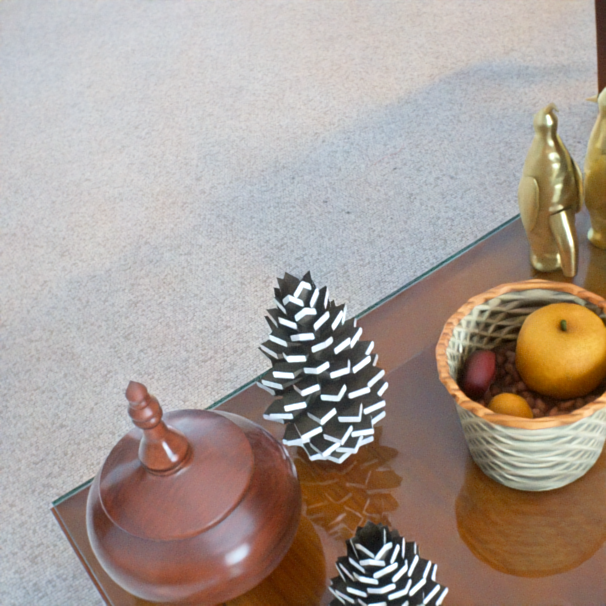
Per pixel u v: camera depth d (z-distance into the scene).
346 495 0.625
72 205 1.309
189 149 1.356
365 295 1.051
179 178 1.303
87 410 0.998
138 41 1.694
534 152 0.668
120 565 0.530
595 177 0.692
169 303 1.105
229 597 0.532
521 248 0.775
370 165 1.237
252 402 0.704
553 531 0.571
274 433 0.678
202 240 1.184
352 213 1.166
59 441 0.971
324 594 0.571
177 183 1.294
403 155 1.240
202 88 1.493
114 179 1.337
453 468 0.625
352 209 1.172
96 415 0.990
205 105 1.447
